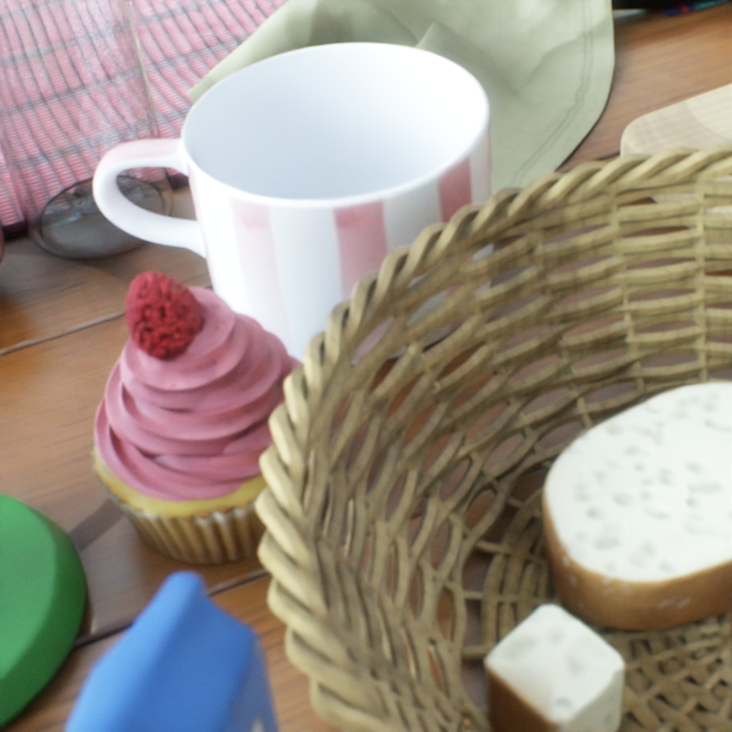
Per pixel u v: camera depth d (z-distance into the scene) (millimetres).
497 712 277
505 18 558
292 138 446
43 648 312
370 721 219
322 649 234
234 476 317
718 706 288
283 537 254
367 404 313
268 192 452
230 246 382
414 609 322
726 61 521
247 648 185
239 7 603
